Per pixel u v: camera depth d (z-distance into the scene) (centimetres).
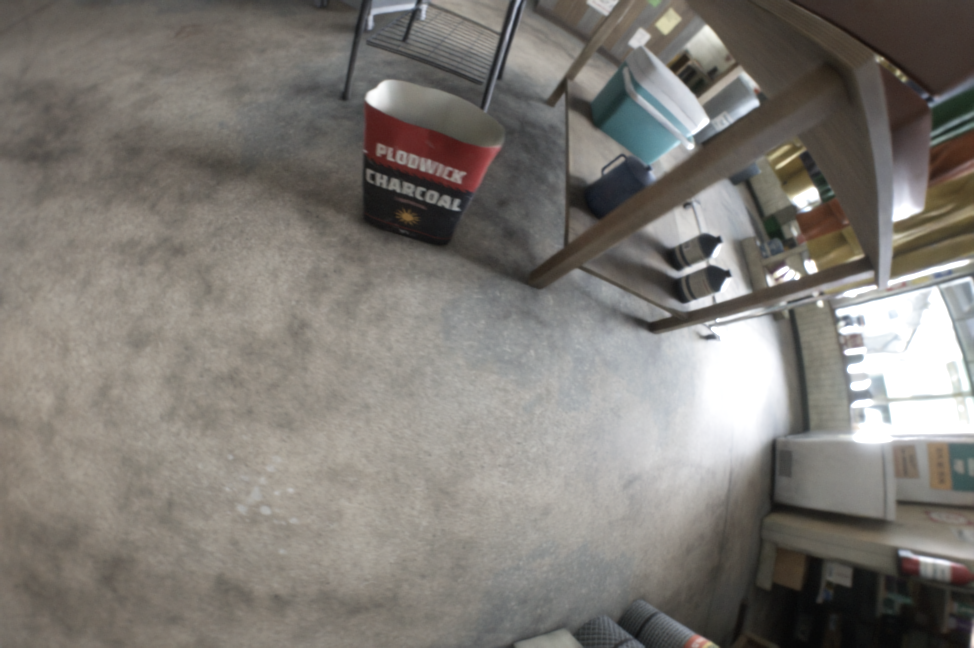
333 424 49.7
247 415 42.0
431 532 51.4
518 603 53.0
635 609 63.1
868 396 161.3
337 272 57.6
